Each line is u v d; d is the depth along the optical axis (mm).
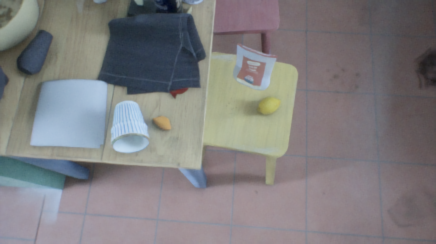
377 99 1513
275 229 1367
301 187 1412
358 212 1377
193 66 763
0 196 1436
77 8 822
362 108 1503
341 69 1560
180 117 735
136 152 715
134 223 1389
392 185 1404
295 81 1064
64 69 776
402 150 1444
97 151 718
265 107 994
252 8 1144
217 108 1045
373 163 1432
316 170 1431
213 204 1402
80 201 1421
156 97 750
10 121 743
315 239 1352
